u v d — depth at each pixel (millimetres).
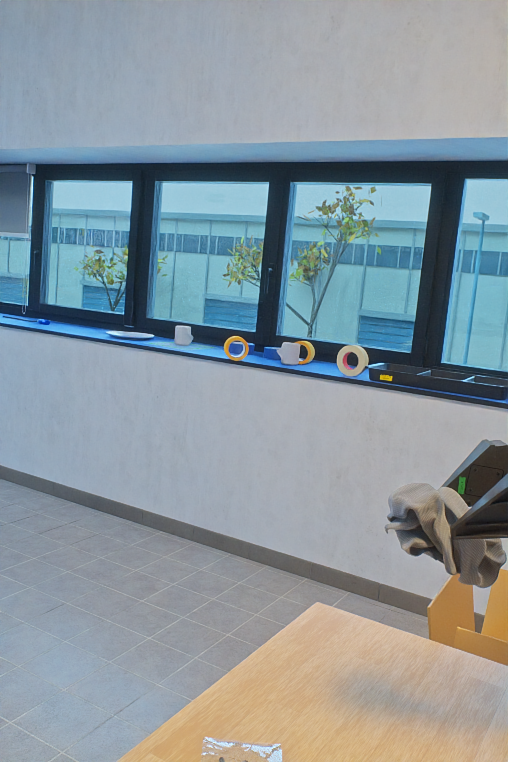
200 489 3470
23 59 3862
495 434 2719
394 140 2849
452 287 3237
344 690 773
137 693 2206
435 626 944
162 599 2855
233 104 3202
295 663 819
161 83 3399
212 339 3905
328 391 3071
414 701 764
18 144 3934
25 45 3846
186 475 3508
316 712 728
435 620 944
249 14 3124
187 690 2246
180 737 669
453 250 3195
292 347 3259
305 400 3132
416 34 2753
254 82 3138
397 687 788
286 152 3326
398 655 858
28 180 4472
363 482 3019
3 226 4670
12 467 4172
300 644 863
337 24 2917
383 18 2816
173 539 3510
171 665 2381
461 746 694
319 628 908
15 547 3237
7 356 4118
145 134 3472
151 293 4120
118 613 2706
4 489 4033
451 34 2685
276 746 669
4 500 3850
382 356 3380
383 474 2969
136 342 3676
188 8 3286
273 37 3072
